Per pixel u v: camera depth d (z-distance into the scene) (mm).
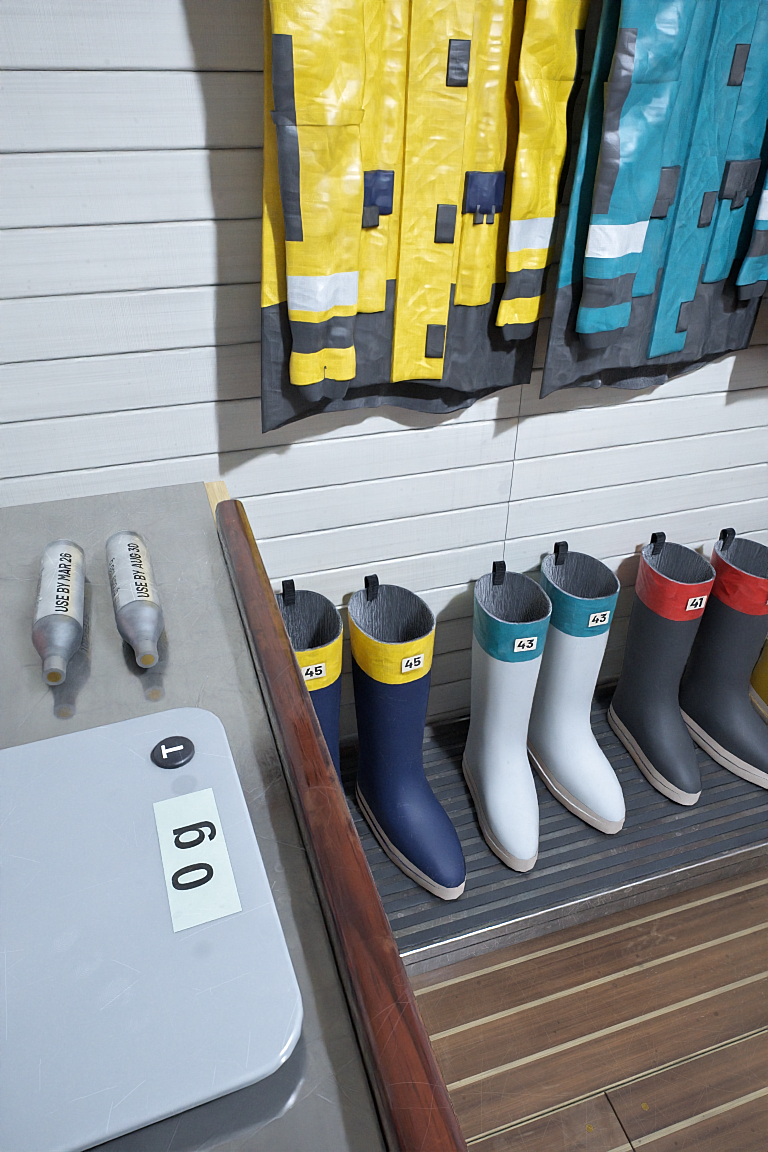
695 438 1331
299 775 328
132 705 392
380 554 1257
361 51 762
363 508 1201
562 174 954
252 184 914
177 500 572
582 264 981
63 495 1044
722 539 1380
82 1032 244
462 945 1148
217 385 1029
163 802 319
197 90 849
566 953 1182
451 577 1329
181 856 297
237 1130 238
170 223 912
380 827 1282
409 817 1235
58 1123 223
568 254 966
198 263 942
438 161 891
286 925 294
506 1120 996
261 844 324
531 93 865
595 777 1325
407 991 253
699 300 1111
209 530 537
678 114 917
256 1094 246
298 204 810
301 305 867
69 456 1018
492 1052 1064
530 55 854
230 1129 238
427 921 1188
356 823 1339
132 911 279
